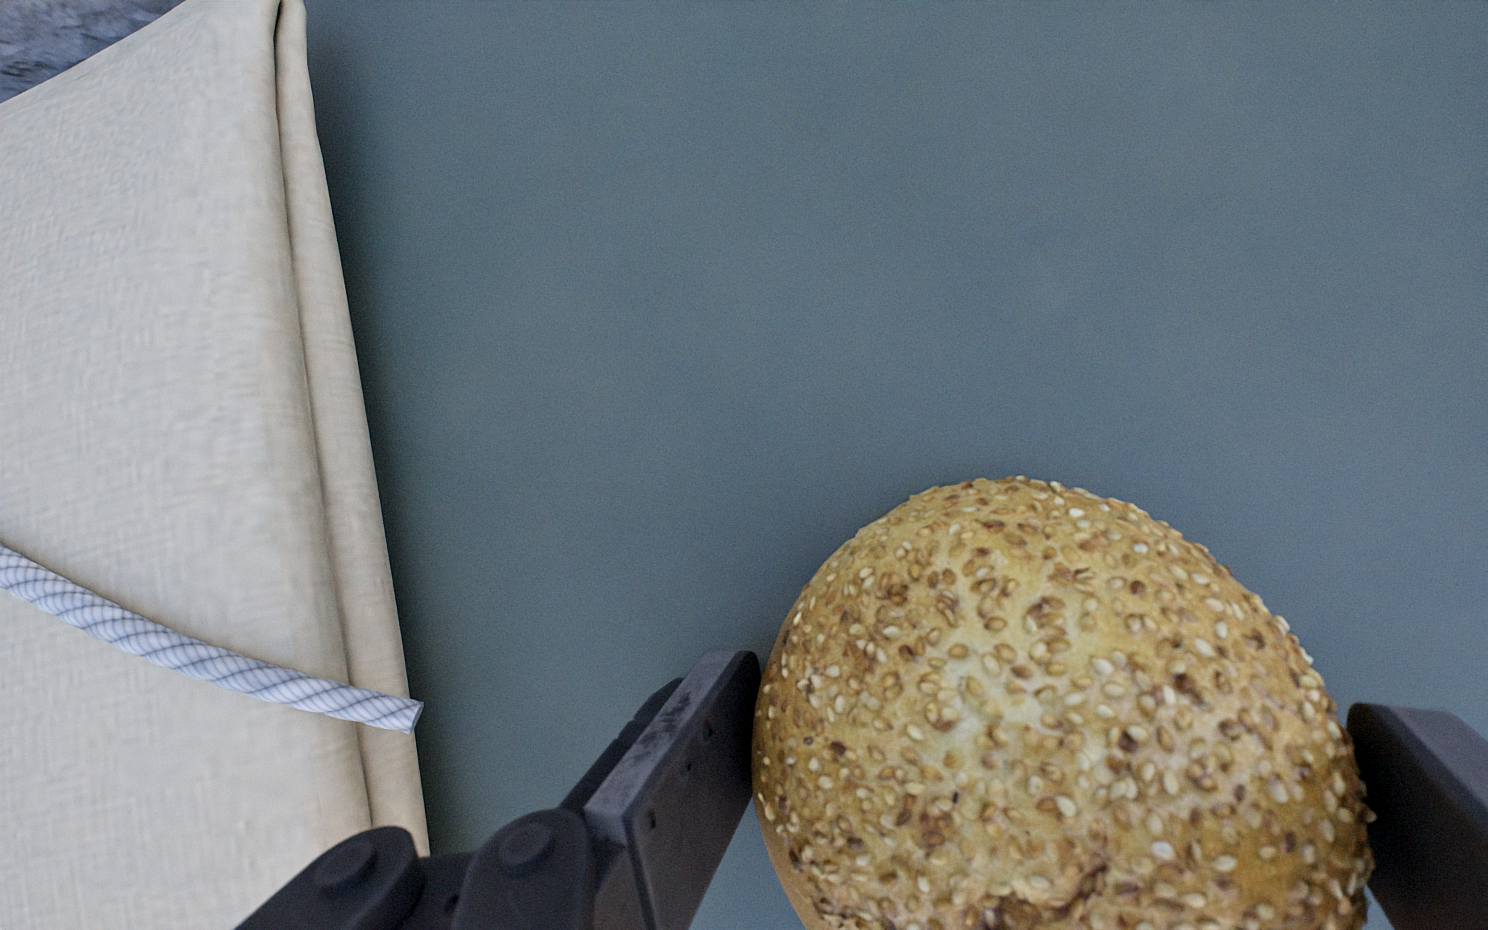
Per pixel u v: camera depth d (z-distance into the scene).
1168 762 0.061
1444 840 0.059
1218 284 0.094
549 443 0.128
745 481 0.114
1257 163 0.093
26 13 0.178
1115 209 0.099
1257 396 0.091
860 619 0.077
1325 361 0.089
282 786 0.105
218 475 0.111
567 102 0.135
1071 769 0.062
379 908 0.061
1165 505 0.093
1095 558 0.070
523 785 0.123
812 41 0.118
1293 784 0.062
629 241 0.127
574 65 0.135
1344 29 0.092
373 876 0.064
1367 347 0.087
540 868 0.062
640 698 0.117
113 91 0.135
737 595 0.113
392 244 0.147
